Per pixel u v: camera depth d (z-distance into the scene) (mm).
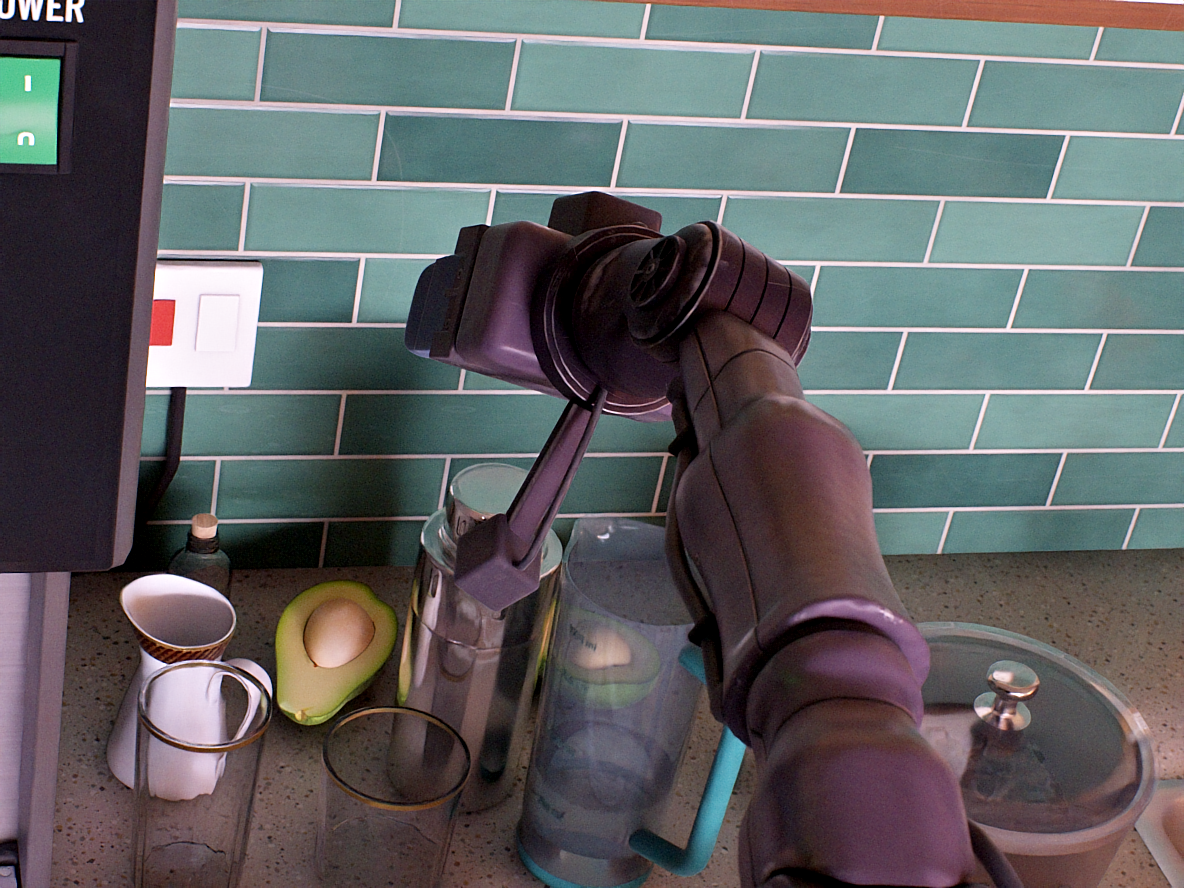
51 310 804
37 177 776
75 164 776
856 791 600
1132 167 1592
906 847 591
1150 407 1718
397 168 1450
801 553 671
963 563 1742
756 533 692
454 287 939
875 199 1553
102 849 1360
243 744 1255
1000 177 1569
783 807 605
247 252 1457
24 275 794
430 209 1472
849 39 1480
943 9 1467
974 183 1566
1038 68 1528
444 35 1408
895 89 1509
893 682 638
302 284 1479
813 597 650
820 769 605
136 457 858
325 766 1320
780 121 1501
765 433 715
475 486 1351
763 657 651
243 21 1370
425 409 1556
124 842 1367
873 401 1649
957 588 1714
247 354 1485
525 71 1435
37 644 1120
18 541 854
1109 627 1706
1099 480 1745
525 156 1468
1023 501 1738
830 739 612
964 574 1730
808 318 818
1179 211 1623
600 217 909
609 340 847
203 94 1390
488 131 1452
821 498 693
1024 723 1368
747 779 1504
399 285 1498
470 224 1486
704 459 733
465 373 1548
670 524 752
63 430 832
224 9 1363
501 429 1581
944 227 1580
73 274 799
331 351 1513
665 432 1618
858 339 1615
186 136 1402
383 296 1499
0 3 738
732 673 660
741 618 674
